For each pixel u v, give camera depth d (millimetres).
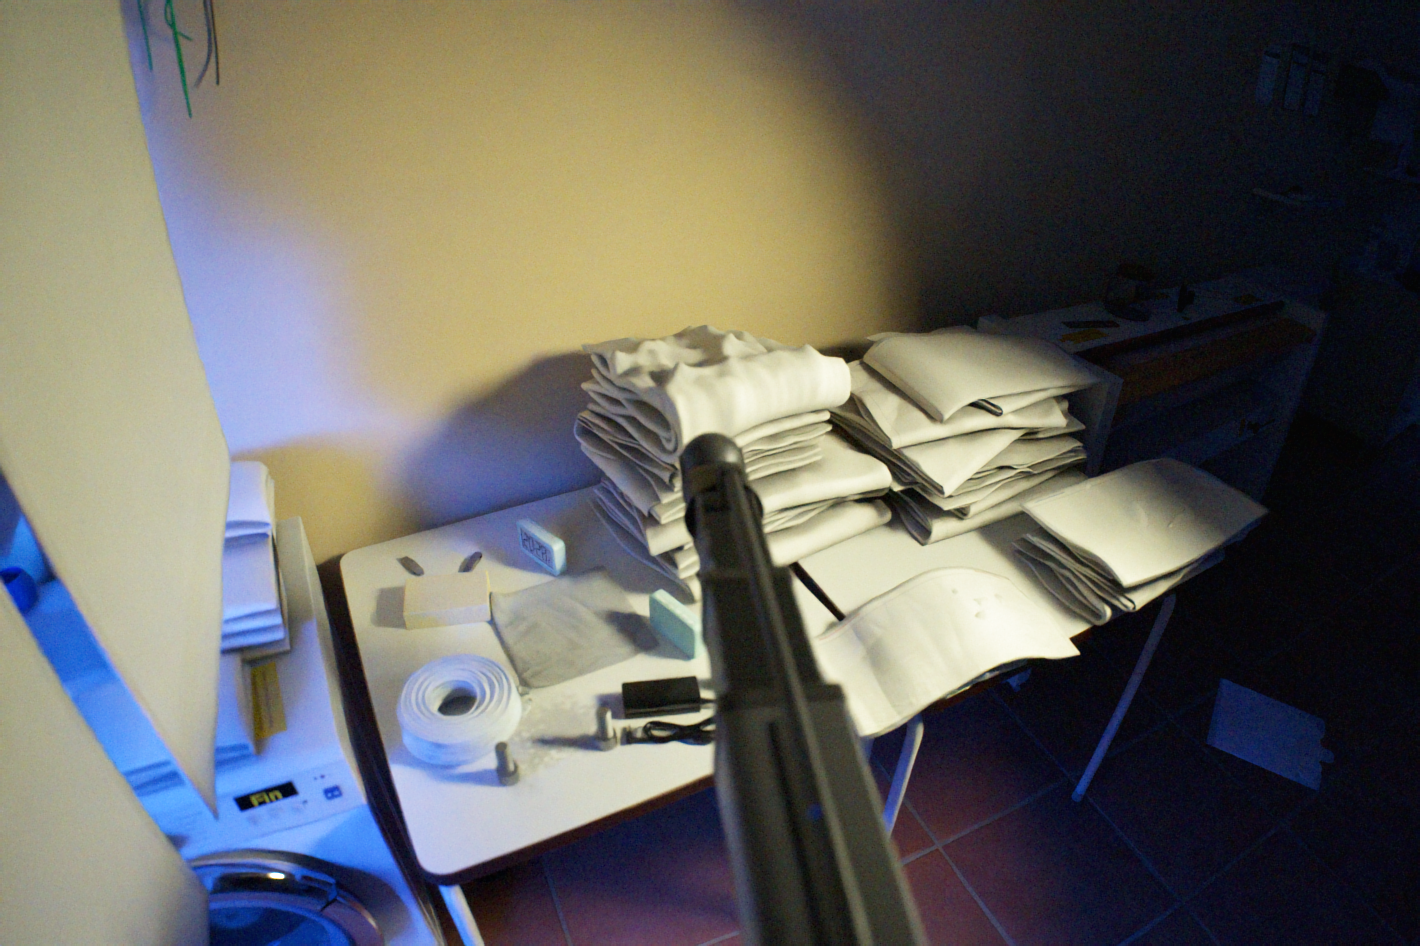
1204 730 1920
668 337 1374
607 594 1301
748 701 548
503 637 1197
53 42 519
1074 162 1900
